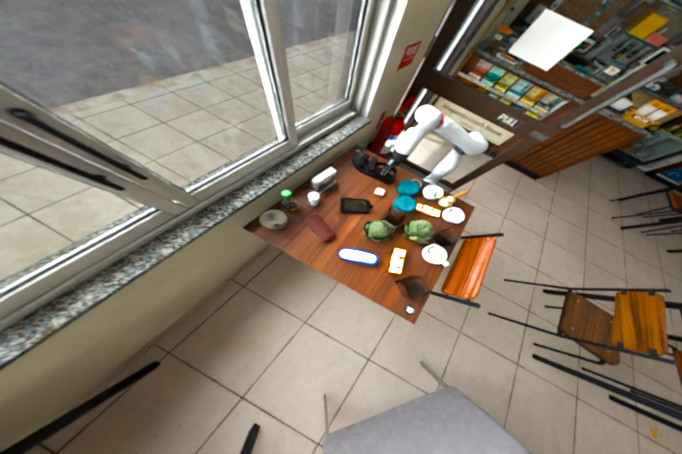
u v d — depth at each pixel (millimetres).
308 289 1287
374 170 880
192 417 922
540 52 780
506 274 1676
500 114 1023
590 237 2136
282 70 442
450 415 788
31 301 391
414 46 775
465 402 844
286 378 1058
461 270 826
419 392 1156
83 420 851
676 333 1772
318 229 717
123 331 677
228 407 962
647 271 2077
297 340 1147
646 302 903
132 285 532
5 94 206
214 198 581
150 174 386
